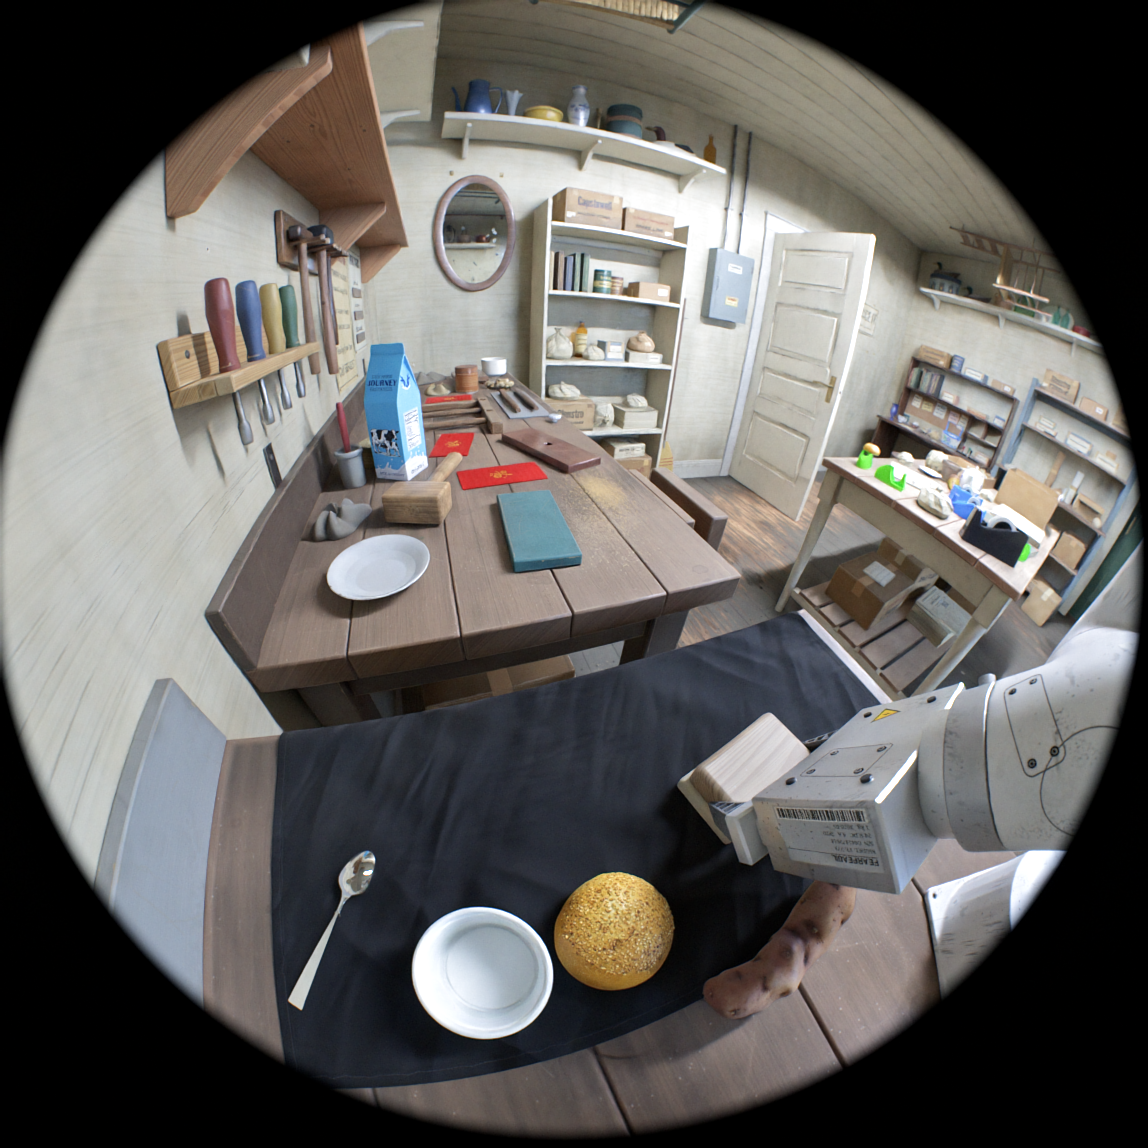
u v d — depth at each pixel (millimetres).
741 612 1751
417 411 696
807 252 1810
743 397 2721
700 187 1685
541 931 179
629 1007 138
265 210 356
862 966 133
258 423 441
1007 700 87
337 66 155
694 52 808
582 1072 104
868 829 106
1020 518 1071
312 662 364
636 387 2435
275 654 361
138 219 129
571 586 491
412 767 267
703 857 219
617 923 161
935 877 169
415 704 1060
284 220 408
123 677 161
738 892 196
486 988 144
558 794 260
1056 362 1445
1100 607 74
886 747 143
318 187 463
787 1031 111
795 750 247
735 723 312
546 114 1105
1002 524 773
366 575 476
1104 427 1176
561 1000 142
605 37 786
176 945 95
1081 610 1618
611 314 2087
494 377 1668
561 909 183
